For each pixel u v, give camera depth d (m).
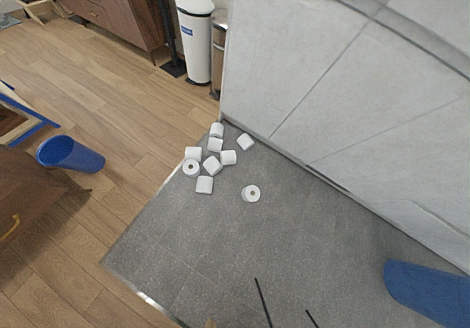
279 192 1.002
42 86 1.007
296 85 0.557
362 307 0.778
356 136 0.584
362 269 0.874
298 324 0.696
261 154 1.108
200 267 0.735
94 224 0.722
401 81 0.364
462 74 0.305
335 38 0.375
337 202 1.054
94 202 0.765
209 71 1.200
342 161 0.748
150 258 0.710
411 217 0.776
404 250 0.985
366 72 0.396
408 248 0.998
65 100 0.994
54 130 0.886
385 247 0.968
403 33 0.302
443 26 0.254
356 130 0.563
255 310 0.695
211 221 0.843
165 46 1.475
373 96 0.434
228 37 0.543
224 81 0.755
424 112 0.385
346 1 0.315
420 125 0.416
